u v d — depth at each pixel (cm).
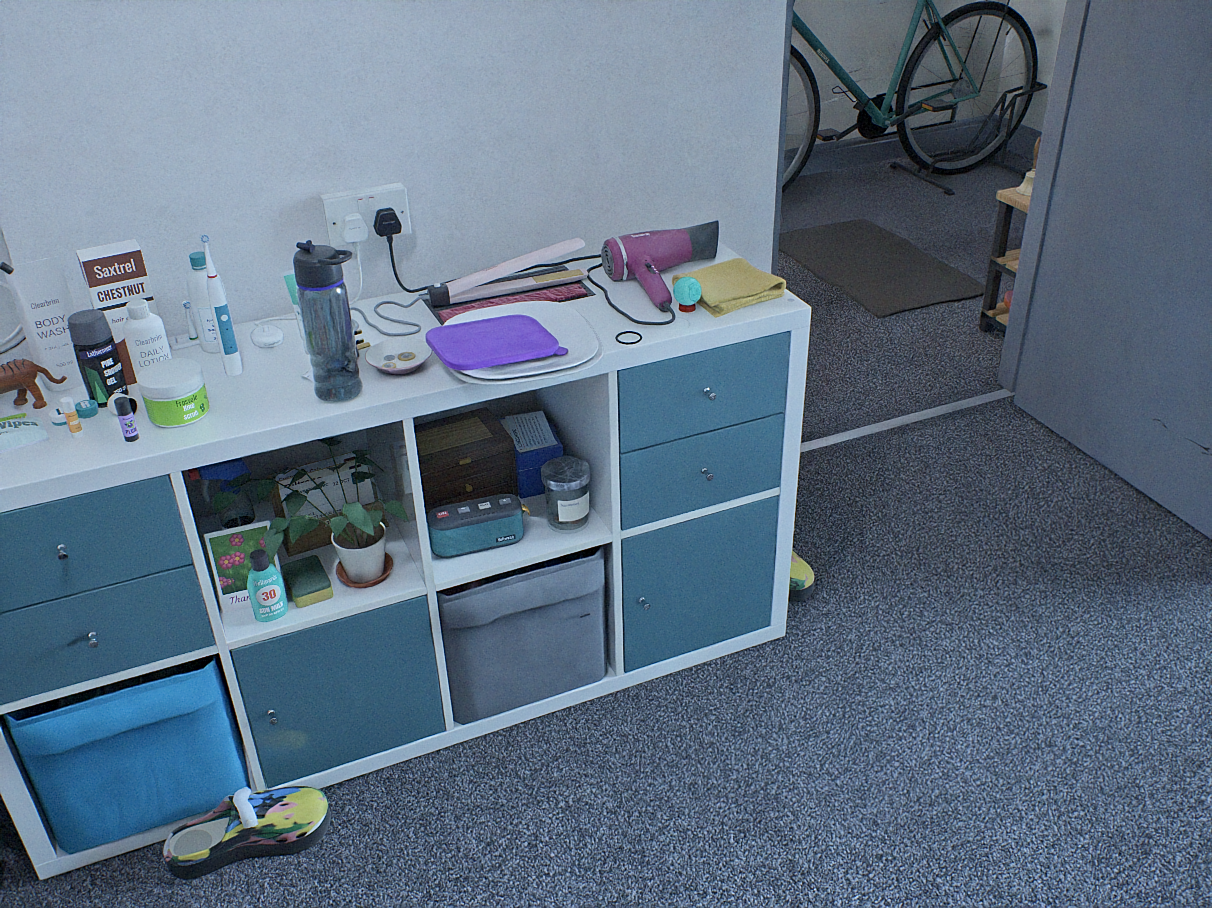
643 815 204.6
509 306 196.4
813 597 253.6
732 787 209.7
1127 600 250.1
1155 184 257.6
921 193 464.1
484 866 196.3
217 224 193.8
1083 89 270.8
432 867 196.5
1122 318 275.8
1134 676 230.6
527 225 217.0
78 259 174.2
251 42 181.9
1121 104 261.4
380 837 202.4
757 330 198.8
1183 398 264.1
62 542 166.7
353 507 186.1
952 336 357.9
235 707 194.1
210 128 185.8
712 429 206.0
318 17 184.1
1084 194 278.1
